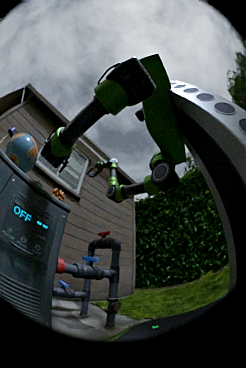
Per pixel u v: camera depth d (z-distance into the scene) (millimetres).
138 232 2212
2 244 149
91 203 1372
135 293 817
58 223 379
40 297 106
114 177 895
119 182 2101
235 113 125
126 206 1888
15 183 309
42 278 180
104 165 1011
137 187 617
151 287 1052
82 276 309
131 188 649
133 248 1423
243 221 79
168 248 1476
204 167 299
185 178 2114
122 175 2222
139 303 464
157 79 363
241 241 64
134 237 1581
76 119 335
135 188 626
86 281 470
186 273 893
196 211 1596
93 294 594
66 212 437
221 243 804
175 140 518
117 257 516
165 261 1338
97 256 979
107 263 996
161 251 1527
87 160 1688
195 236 1264
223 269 385
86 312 242
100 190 1621
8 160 311
